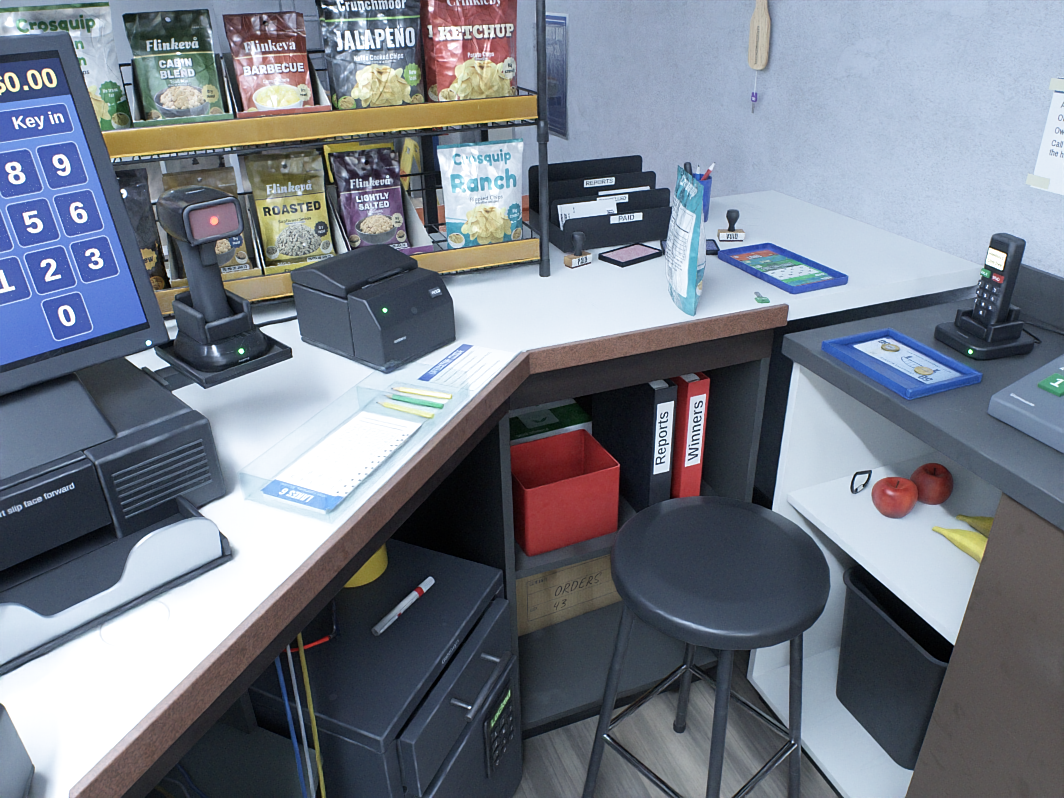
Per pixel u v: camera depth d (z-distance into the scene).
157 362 1.185
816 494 1.482
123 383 0.898
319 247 1.451
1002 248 1.199
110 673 0.648
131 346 0.857
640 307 1.328
